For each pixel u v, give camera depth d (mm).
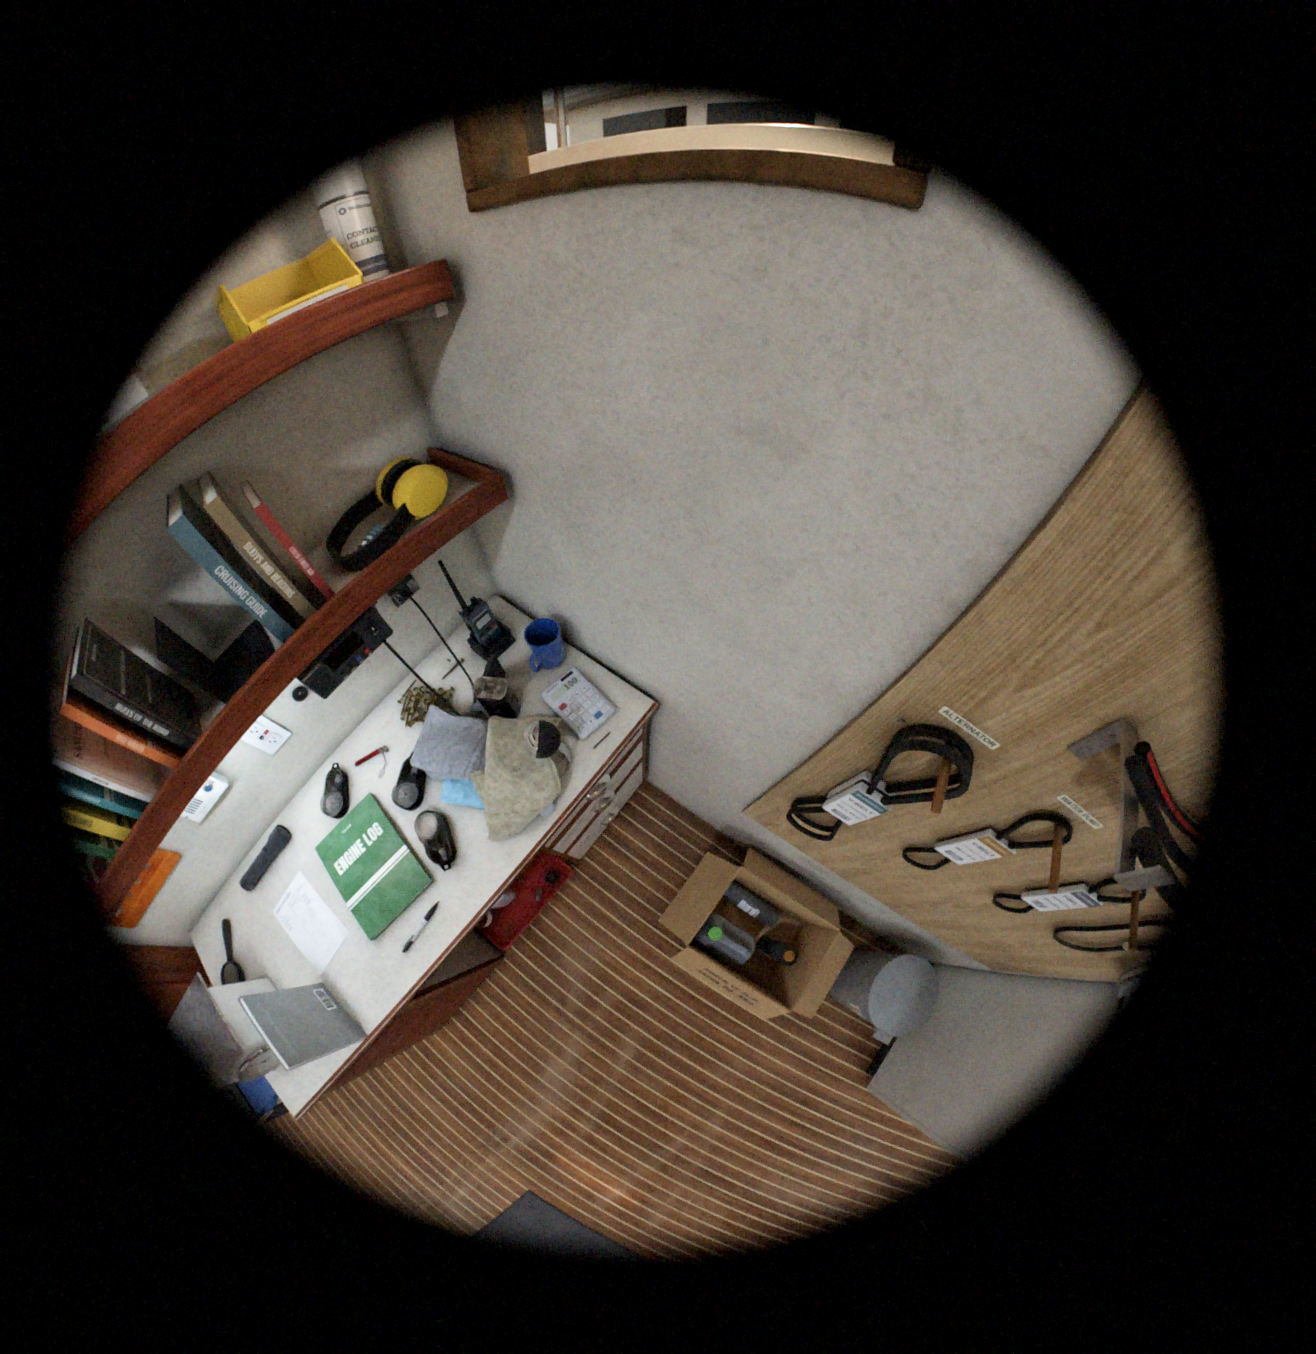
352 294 236
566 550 654
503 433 511
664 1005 1117
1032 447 163
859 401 226
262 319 196
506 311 331
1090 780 255
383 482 515
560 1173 757
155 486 274
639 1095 940
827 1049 987
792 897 1041
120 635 300
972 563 251
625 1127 871
